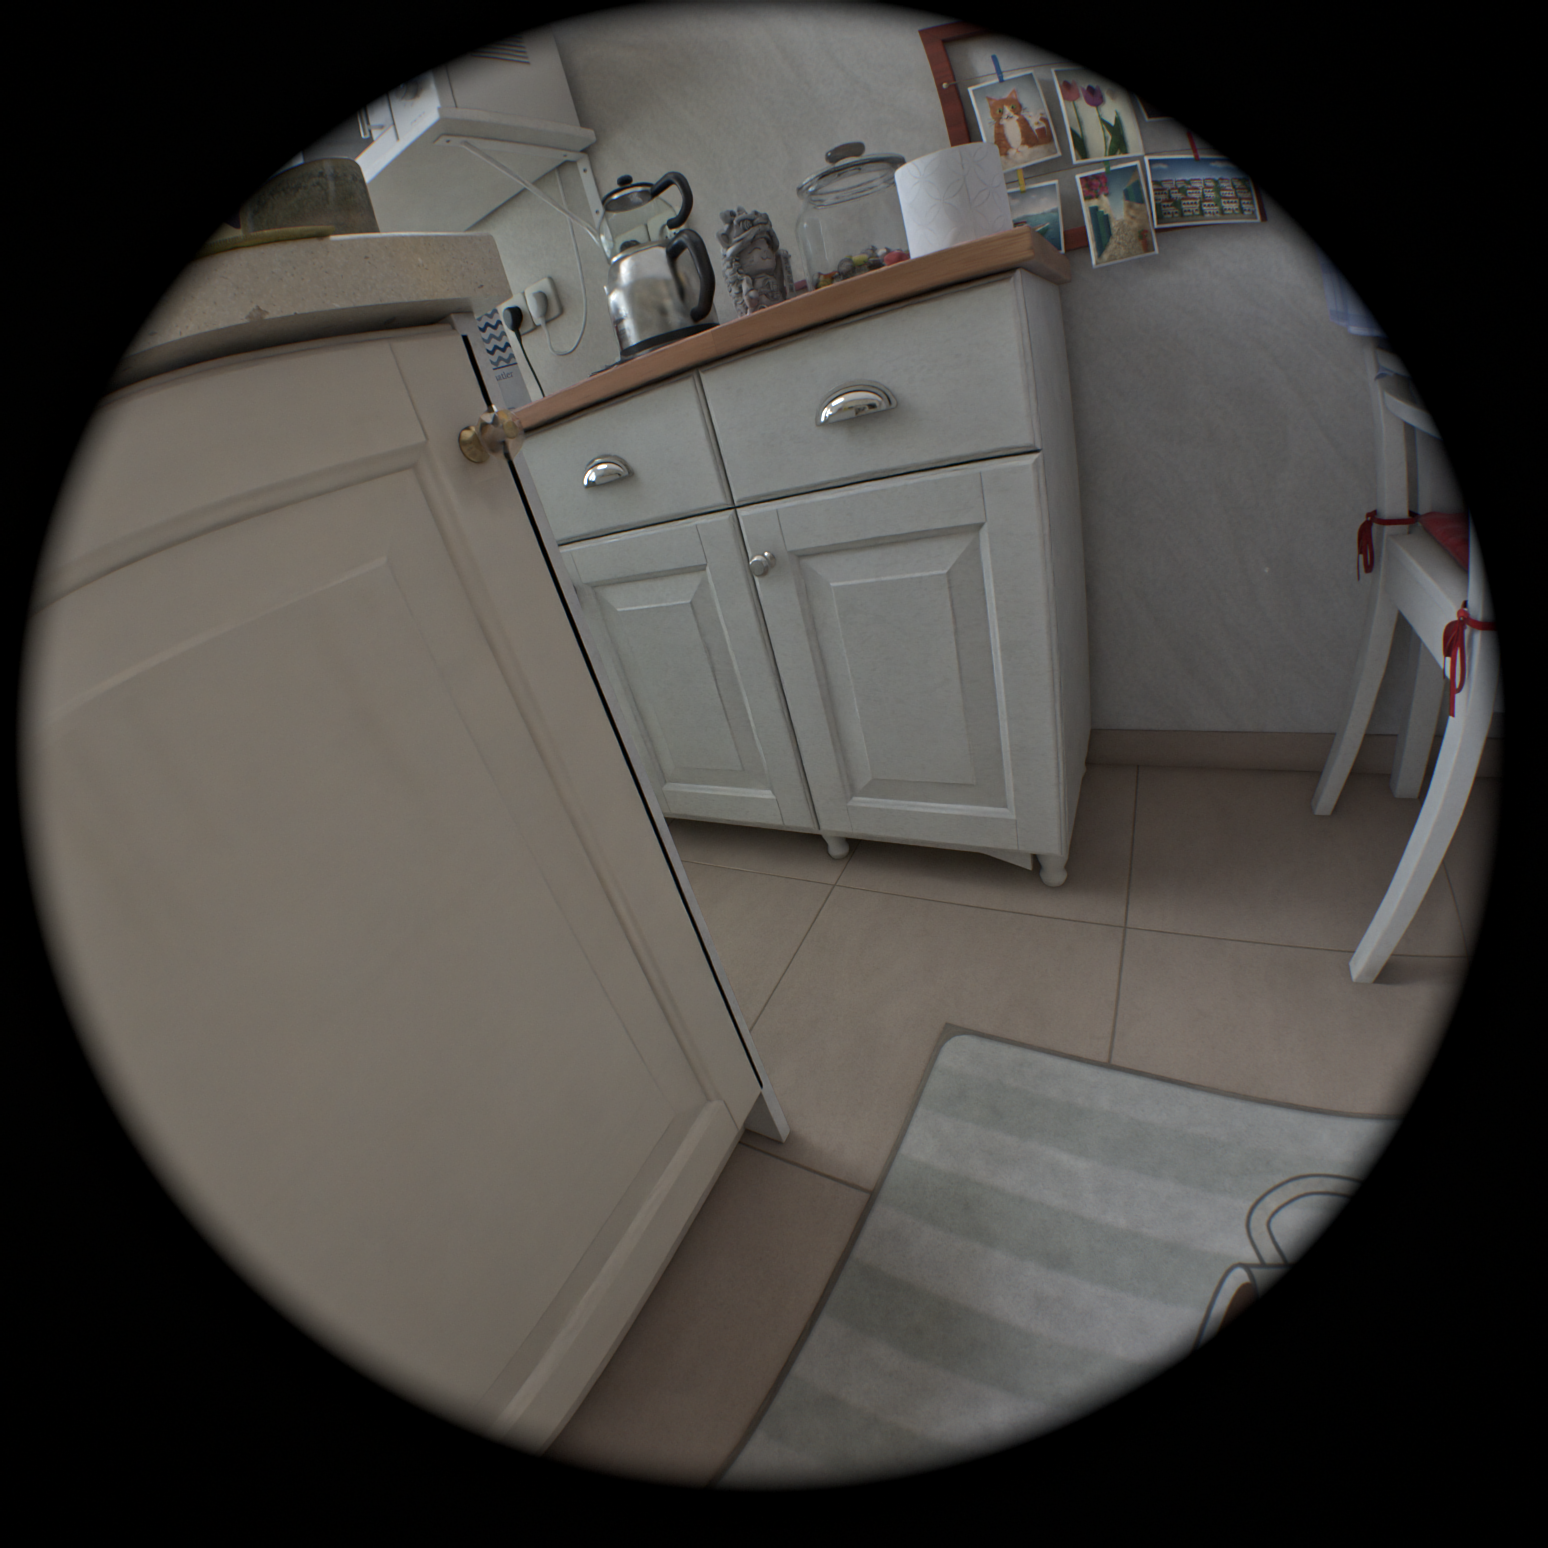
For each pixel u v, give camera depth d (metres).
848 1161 0.704
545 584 0.434
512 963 0.420
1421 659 0.803
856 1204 0.659
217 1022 0.270
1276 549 0.909
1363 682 0.820
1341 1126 0.553
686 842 1.366
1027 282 0.627
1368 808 0.918
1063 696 0.825
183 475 0.253
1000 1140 0.674
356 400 0.319
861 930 1.017
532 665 0.428
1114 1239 0.551
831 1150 0.721
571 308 1.262
